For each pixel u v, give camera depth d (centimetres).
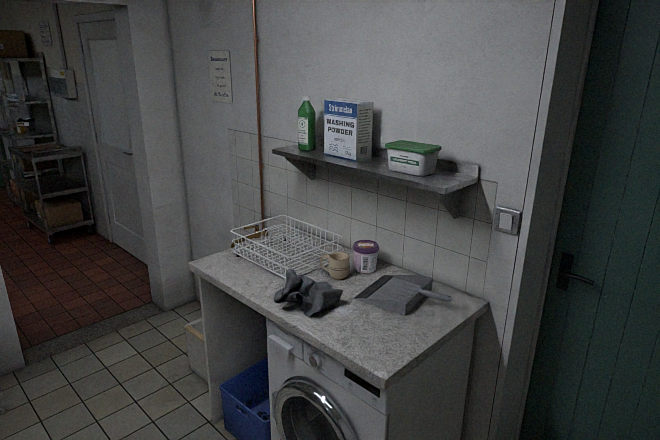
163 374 274.0
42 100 488.8
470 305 173.2
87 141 444.4
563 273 173.3
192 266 204.9
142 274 396.4
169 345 301.1
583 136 163.6
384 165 181.9
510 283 168.3
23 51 487.3
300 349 169.5
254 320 240.8
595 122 160.0
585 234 170.7
